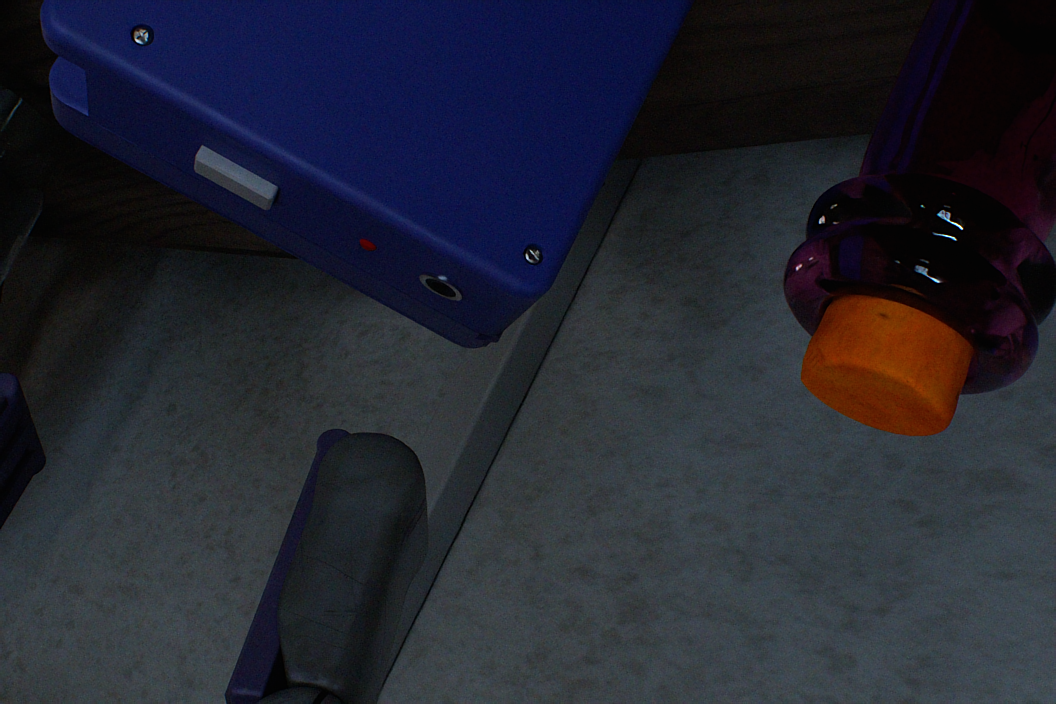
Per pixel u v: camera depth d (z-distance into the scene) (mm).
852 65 376
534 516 468
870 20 356
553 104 240
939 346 151
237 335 695
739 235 472
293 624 148
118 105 237
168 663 576
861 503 378
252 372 663
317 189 231
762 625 379
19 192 666
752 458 414
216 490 626
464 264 233
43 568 705
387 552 157
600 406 474
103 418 753
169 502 650
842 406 162
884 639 351
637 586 418
